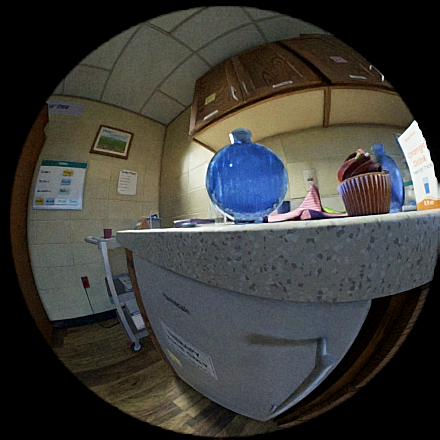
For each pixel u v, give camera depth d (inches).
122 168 39.03
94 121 22.67
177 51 13.82
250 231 2.33
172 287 7.46
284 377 2.75
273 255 2.07
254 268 2.27
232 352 4.69
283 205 20.93
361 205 2.61
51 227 14.36
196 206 39.50
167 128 55.87
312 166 20.52
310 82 8.31
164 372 13.41
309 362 2.36
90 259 27.03
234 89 15.48
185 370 9.19
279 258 2.01
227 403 4.98
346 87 5.45
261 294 2.17
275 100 14.02
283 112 16.63
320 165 19.48
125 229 40.78
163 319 9.38
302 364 2.51
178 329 7.78
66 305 13.05
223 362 5.09
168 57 15.47
